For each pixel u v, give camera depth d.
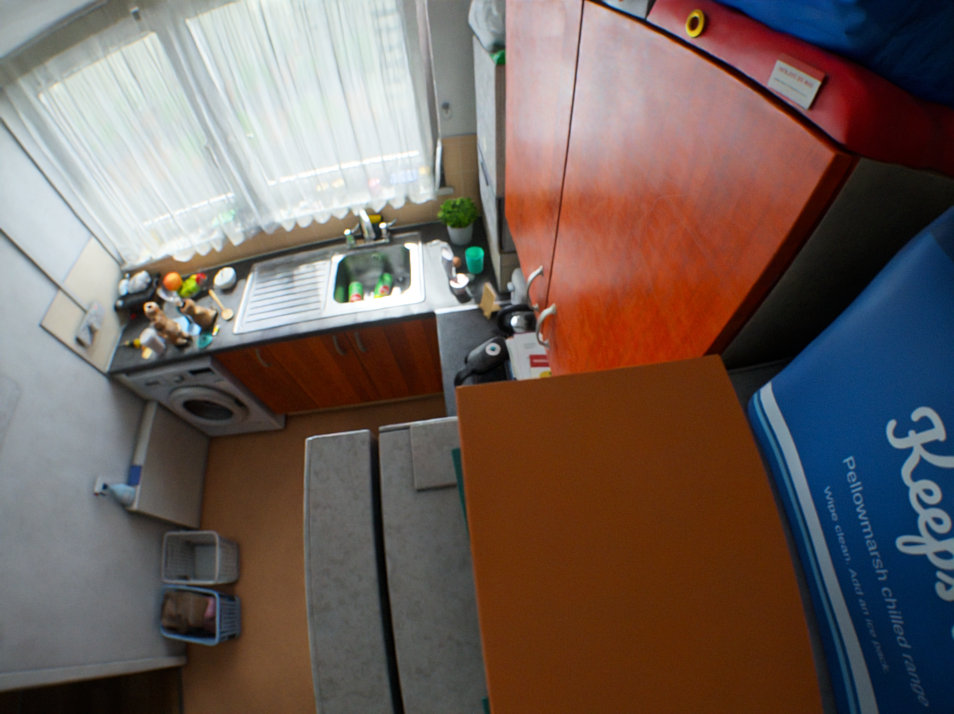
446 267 1.562
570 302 0.654
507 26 0.686
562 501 0.126
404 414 2.320
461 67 1.239
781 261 0.198
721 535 0.116
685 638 0.098
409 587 0.217
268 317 1.591
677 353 0.332
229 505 1.998
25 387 0.962
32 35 0.564
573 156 0.503
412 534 0.235
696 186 0.255
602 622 0.104
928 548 0.101
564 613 0.106
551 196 0.653
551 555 0.117
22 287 0.962
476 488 0.129
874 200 0.152
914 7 0.079
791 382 0.214
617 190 0.393
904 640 0.104
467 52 1.189
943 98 0.113
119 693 1.277
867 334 0.147
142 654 1.201
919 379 0.116
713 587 0.106
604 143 0.396
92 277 1.381
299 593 1.753
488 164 1.250
